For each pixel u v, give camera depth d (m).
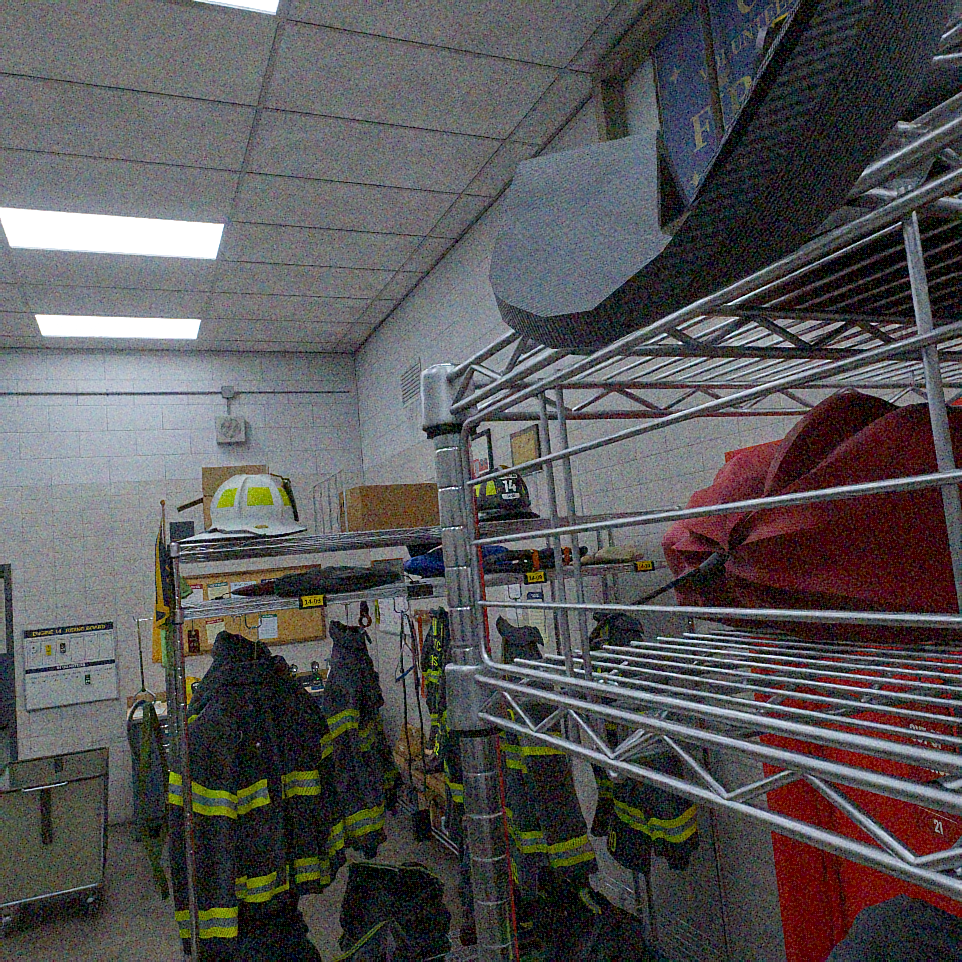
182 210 4.521
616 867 3.871
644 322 0.145
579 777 4.160
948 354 0.482
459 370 0.495
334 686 3.176
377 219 4.877
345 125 3.814
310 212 4.699
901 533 0.424
